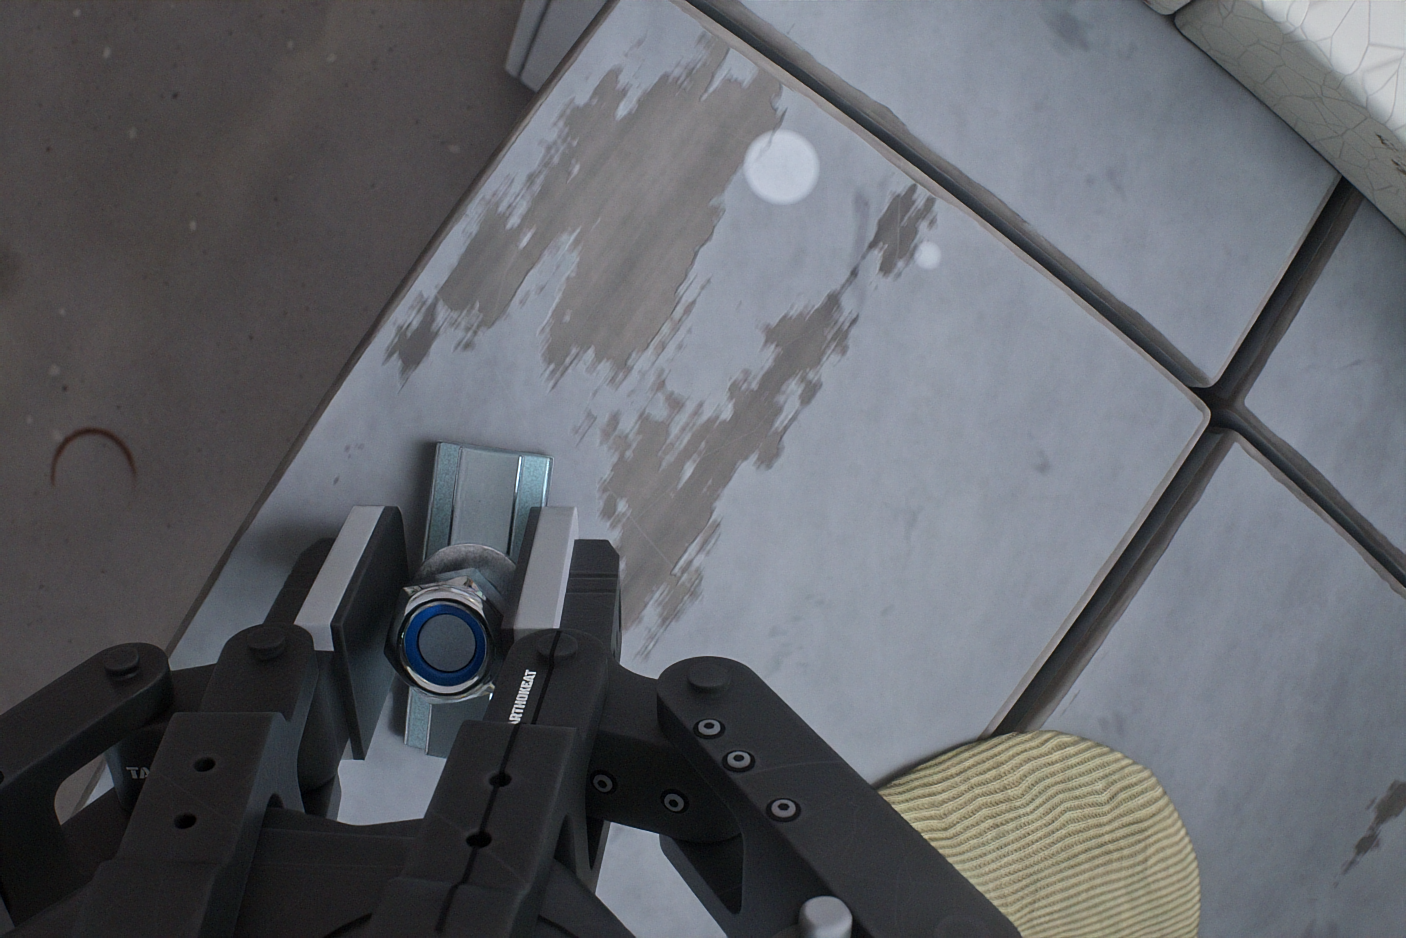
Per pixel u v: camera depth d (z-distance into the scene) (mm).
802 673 203
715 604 201
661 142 195
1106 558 202
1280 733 206
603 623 164
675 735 139
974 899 110
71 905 107
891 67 195
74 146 928
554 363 198
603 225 196
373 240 942
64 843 131
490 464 192
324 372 950
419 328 197
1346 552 203
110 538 957
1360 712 206
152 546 958
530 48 745
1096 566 202
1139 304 199
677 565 201
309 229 940
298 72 928
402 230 942
